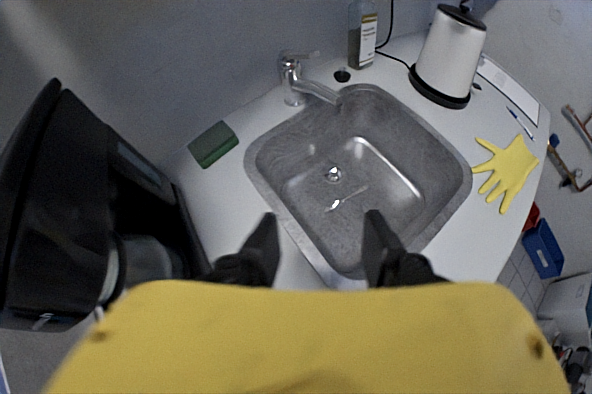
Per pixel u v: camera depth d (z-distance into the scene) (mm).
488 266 235
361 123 512
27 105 152
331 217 491
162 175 336
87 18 141
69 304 97
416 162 429
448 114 361
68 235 101
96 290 121
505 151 287
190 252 311
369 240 94
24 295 59
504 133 311
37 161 84
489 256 240
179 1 213
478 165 291
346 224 477
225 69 371
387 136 472
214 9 257
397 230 443
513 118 318
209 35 294
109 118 295
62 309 91
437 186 394
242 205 367
